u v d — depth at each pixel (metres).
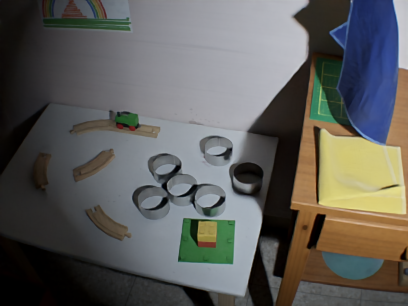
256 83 1.287
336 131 0.952
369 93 0.807
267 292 1.549
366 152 0.893
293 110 1.321
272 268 1.617
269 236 1.715
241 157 1.345
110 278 1.603
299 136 1.386
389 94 0.794
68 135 1.431
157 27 1.233
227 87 1.324
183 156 1.354
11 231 1.173
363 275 1.369
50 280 1.592
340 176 0.847
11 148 1.740
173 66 1.318
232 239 1.146
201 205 1.229
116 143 1.399
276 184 1.566
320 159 0.873
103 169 1.327
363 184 0.830
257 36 1.177
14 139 1.752
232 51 1.231
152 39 1.267
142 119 1.471
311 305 1.502
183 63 1.301
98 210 1.212
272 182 1.564
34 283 1.365
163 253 1.127
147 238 1.159
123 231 1.160
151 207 1.228
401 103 1.013
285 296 1.156
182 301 1.536
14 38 1.383
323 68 1.104
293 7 1.088
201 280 1.071
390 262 1.411
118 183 1.289
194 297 1.546
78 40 1.331
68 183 1.292
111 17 1.243
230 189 1.264
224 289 1.052
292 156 1.453
